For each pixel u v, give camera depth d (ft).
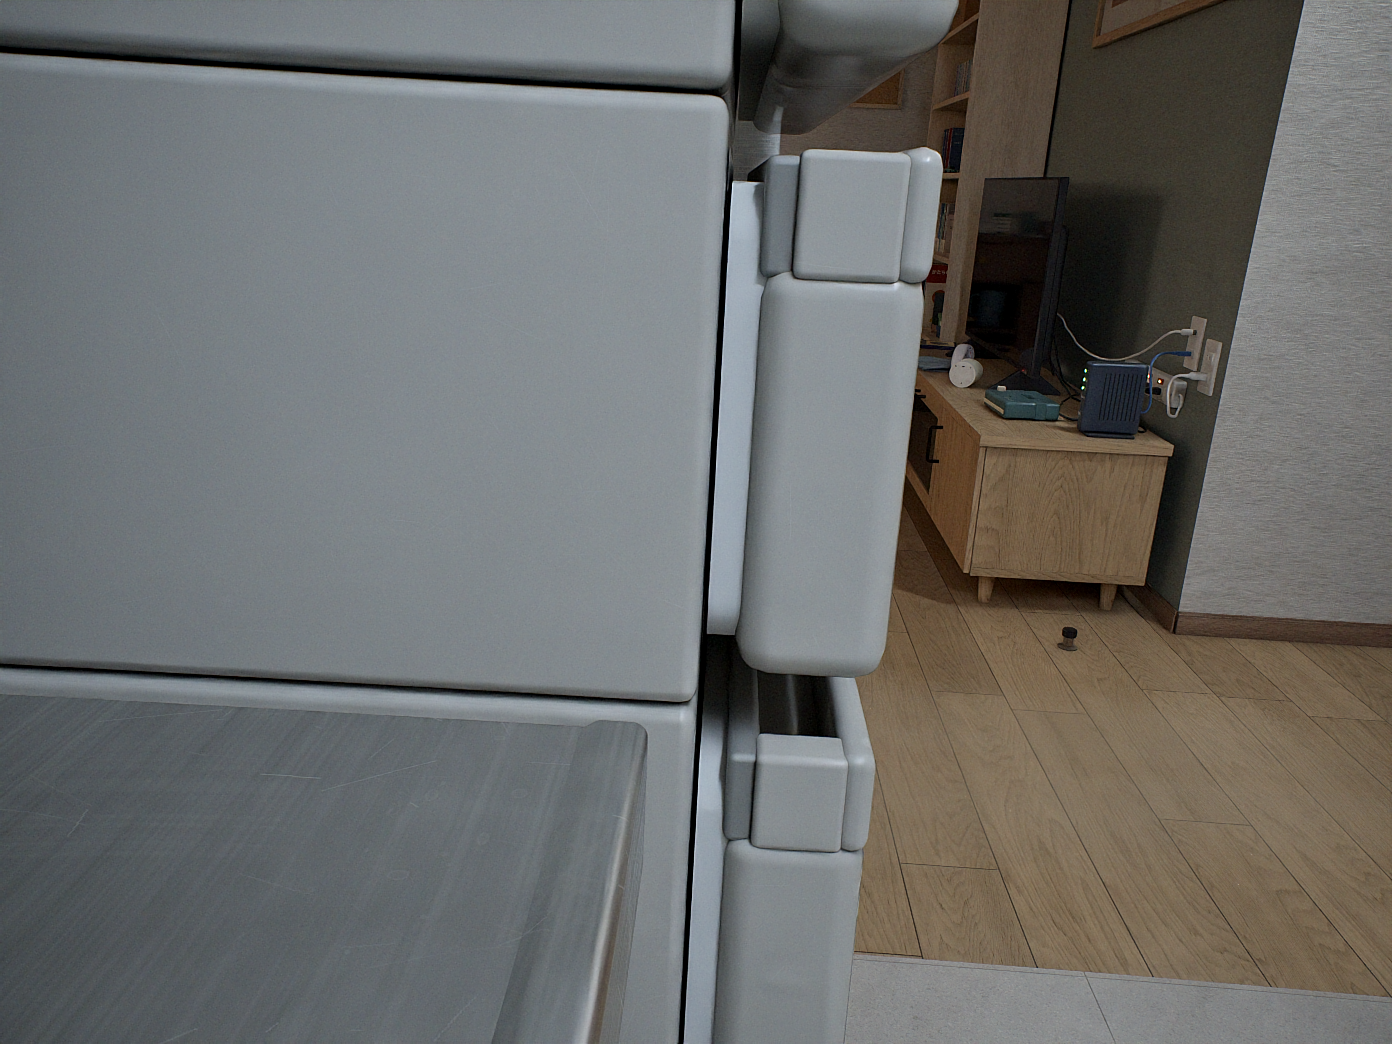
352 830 0.705
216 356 1.141
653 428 1.146
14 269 1.123
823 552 1.180
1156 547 8.971
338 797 0.741
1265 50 7.687
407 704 1.256
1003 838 5.714
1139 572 8.652
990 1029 4.419
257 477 1.179
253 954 0.593
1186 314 8.670
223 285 1.119
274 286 1.117
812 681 1.664
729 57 1.046
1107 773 6.417
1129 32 10.152
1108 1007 4.577
